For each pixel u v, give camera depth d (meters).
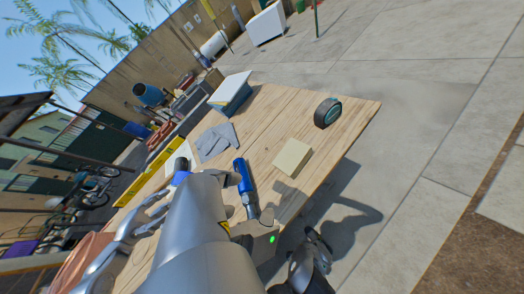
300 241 0.848
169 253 0.050
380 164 0.846
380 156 0.870
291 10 3.762
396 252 0.620
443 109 0.819
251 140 0.435
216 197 0.086
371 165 0.870
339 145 0.279
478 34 0.939
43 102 2.966
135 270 0.388
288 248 0.860
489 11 0.983
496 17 0.934
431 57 1.035
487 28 0.927
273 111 0.458
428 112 0.854
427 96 0.906
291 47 2.528
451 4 1.200
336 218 0.817
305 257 0.341
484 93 0.753
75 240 1.907
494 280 0.460
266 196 0.303
